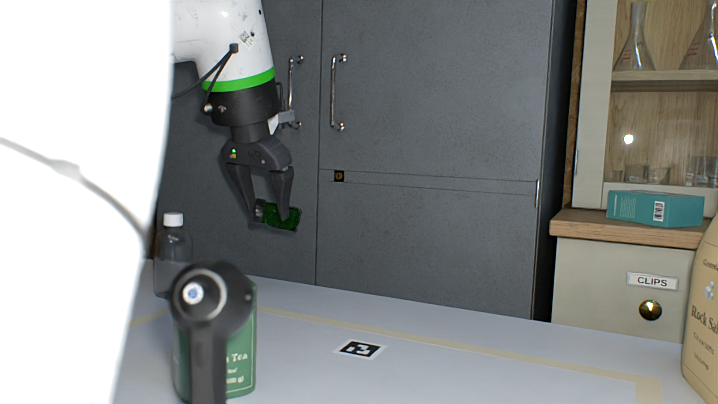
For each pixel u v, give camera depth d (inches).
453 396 23.43
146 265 44.50
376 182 45.54
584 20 57.64
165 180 54.88
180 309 12.33
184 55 29.23
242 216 51.41
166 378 24.23
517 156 40.72
